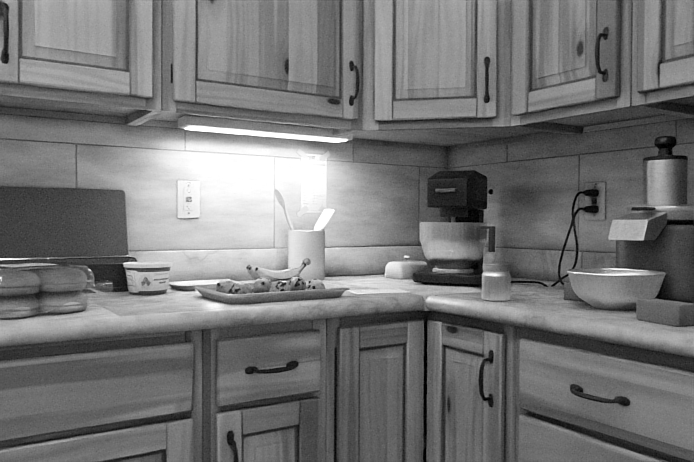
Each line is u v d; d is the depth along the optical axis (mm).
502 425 1459
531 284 1963
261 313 1401
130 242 1867
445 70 1861
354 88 1894
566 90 1653
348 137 2082
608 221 1913
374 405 1591
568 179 2033
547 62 1704
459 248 1894
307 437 1488
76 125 1783
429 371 1662
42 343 1183
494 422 1469
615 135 1892
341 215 2254
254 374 1414
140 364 1280
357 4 1894
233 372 1387
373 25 1924
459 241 1888
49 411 1192
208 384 1379
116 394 1256
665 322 1180
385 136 2231
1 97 1563
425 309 1647
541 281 2067
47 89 1469
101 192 1809
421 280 1926
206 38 1653
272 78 1752
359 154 2291
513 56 1803
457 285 1920
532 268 2140
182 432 1328
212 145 1996
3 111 1693
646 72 1466
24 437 1172
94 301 1492
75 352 1234
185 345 1329
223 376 1375
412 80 1882
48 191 1735
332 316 1505
